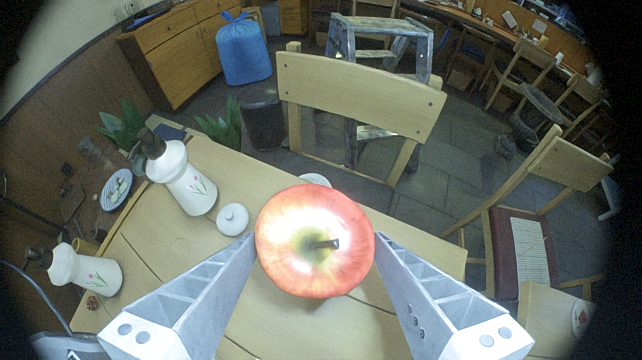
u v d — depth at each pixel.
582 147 1.152
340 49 0.742
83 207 0.759
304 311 0.247
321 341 0.223
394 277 0.082
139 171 0.553
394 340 0.214
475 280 0.800
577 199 0.924
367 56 0.931
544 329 0.161
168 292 0.059
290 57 0.438
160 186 0.362
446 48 1.625
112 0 0.776
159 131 1.424
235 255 0.089
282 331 0.232
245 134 1.392
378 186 0.630
